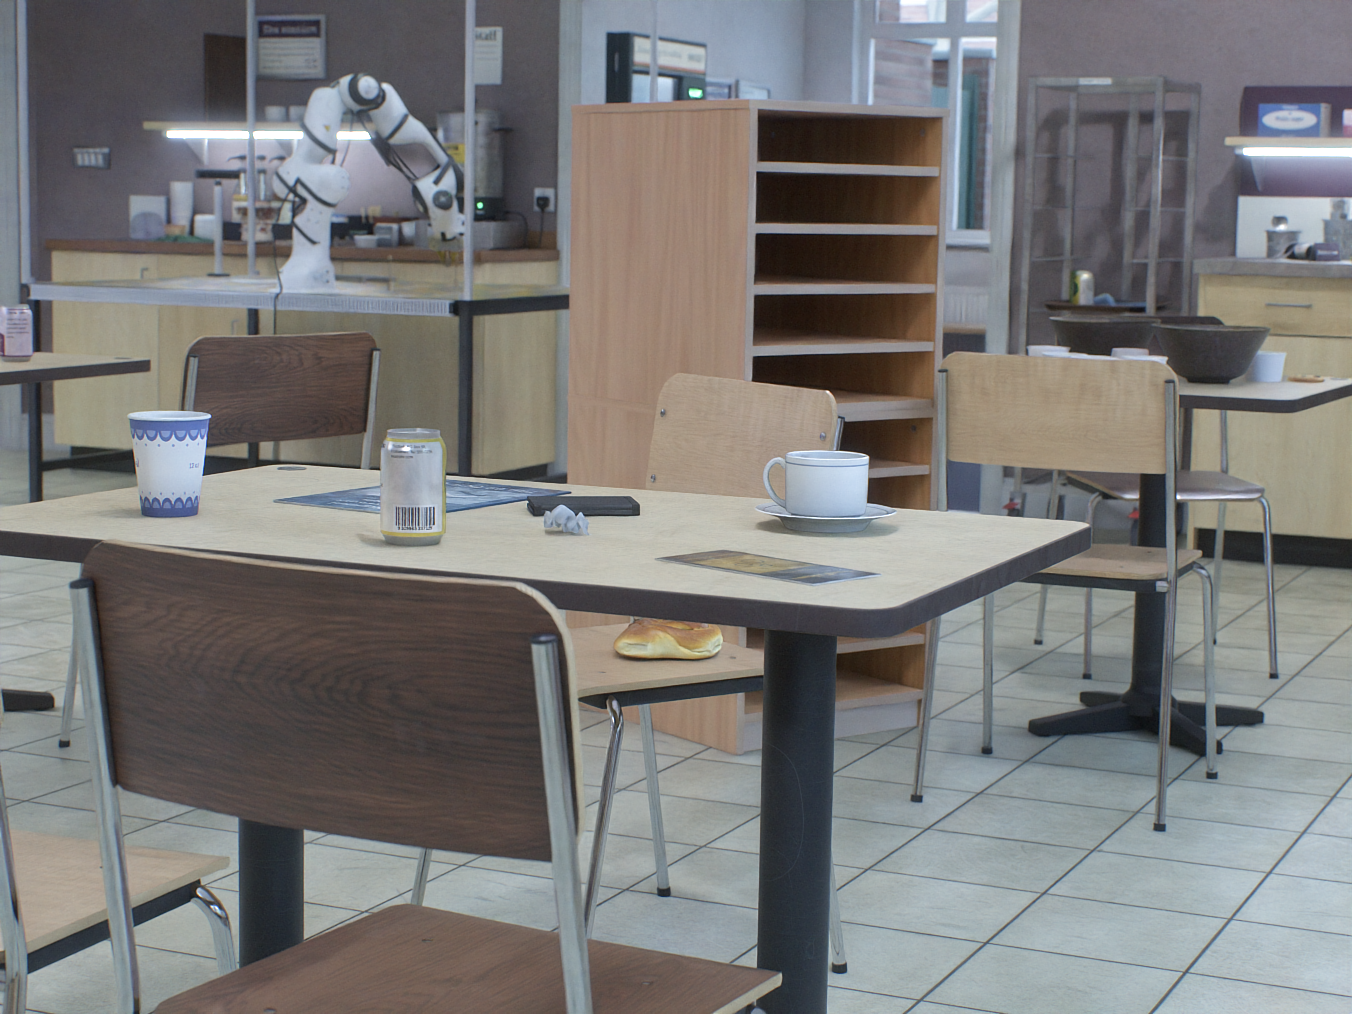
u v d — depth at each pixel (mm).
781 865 2561
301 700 1773
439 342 8810
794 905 2564
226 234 9696
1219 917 3826
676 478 3719
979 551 2528
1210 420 7659
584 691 3256
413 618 1709
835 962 3511
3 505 8507
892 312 5168
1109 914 3831
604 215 5135
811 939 2573
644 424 5064
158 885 2290
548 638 1659
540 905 3822
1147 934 3730
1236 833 4344
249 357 4532
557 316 9252
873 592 2249
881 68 14850
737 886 3949
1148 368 4282
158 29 9887
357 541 2516
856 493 2653
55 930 2148
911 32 13686
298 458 9116
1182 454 8213
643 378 5057
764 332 5308
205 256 9191
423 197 7735
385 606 1717
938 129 5018
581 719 5192
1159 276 8302
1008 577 2472
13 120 10146
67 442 9555
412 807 1753
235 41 9649
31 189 10221
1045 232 8451
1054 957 3607
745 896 3893
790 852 2557
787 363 5464
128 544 1831
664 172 4953
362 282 8370
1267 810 4515
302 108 9472
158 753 1868
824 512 2645
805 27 13815
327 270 7524
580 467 5266
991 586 2422
